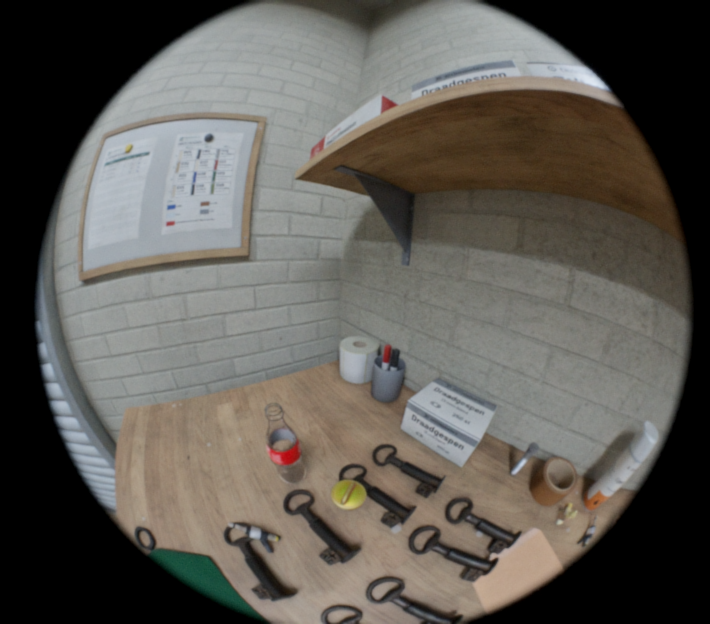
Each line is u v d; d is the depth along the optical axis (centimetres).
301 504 19.3
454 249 38.7
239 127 33.1
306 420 38.8
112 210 16.3
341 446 33.2
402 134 18.3
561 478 15.5
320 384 52.0
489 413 30.9
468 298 37.9
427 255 44.2
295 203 54.5
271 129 40.1
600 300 16.8
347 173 32.8
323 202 60.4
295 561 9.8
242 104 30.1
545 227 23.3
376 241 56.3
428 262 44.3
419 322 48.6
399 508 19.0
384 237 53.7
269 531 13.8
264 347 60.7
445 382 41.8
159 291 34.5
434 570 8.5
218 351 50.2
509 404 31.6
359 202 59.5
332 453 31.3
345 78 43.9
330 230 65.4
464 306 38.8
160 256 31.7
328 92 43.9
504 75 6.6
